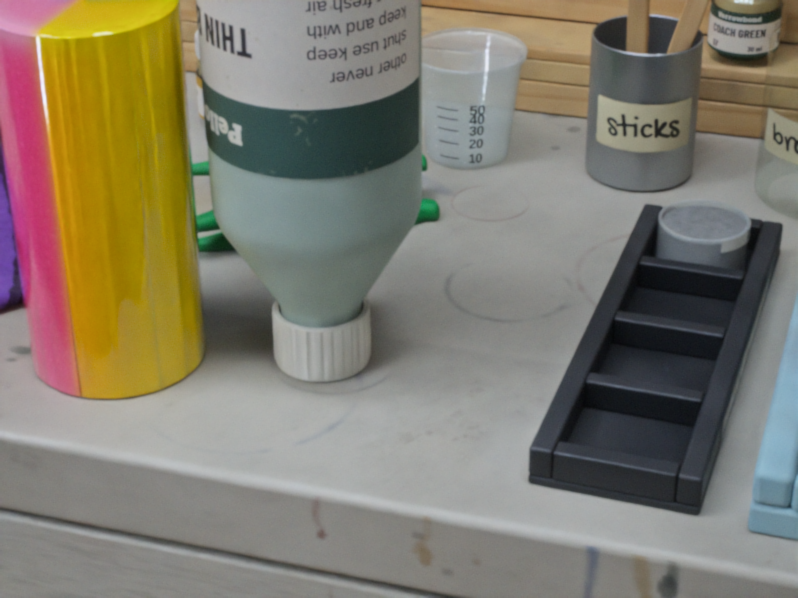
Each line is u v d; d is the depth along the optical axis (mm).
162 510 634
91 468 634
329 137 591
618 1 905
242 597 647
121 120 602
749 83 845
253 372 675
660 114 786
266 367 678
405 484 610
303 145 592
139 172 616
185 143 634
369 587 626
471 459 623
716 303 710
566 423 616
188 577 650
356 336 663
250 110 591
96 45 586
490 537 593
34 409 654
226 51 586
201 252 761
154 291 642
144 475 628
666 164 801
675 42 791
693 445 602
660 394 631
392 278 739
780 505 575
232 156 607
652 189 806
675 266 713
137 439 636
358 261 624
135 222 624
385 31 582
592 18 914
